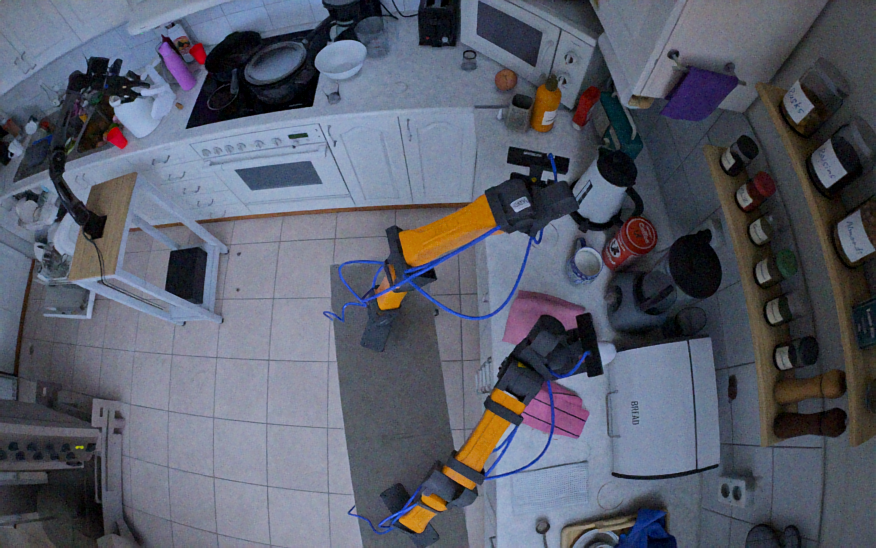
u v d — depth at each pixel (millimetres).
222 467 1740
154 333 1988
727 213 687
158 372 1912
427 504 713
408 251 695
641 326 929
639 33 620
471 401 1826
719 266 696
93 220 1161
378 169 1678
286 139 1432
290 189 1795
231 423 1818
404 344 1099
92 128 1476
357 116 1296
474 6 1167
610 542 812
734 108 681
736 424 748
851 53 328
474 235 677
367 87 1324
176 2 865
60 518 1231
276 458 1759
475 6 1165
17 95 1332
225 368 1914
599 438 924
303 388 1873
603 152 974
